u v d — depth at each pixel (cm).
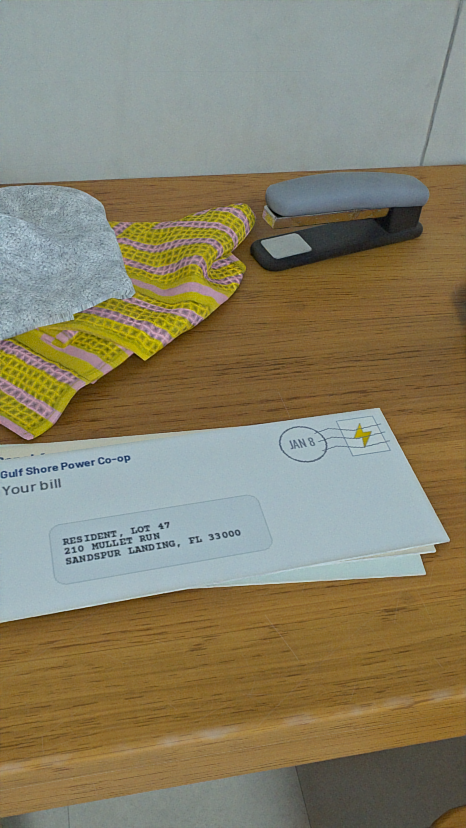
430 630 41.0
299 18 65.3
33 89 65.2
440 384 54.2
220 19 64.1
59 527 43.5
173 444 48.2
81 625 40.0
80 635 39.6
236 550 43.1
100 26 62.8
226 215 61.9
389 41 68.0
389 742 48.4
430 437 50.6
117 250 57.7
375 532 44.5
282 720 37.3
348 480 47.1
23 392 50.6
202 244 58.7
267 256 62.1
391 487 46.9
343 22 66.2
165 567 42.1
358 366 54.9
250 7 63.9
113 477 46.2
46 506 44.4
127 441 48.4
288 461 47.8
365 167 76.2
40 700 37.2
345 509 45.6
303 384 53.3
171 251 59.9
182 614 40.8
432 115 73.7
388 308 59.7
